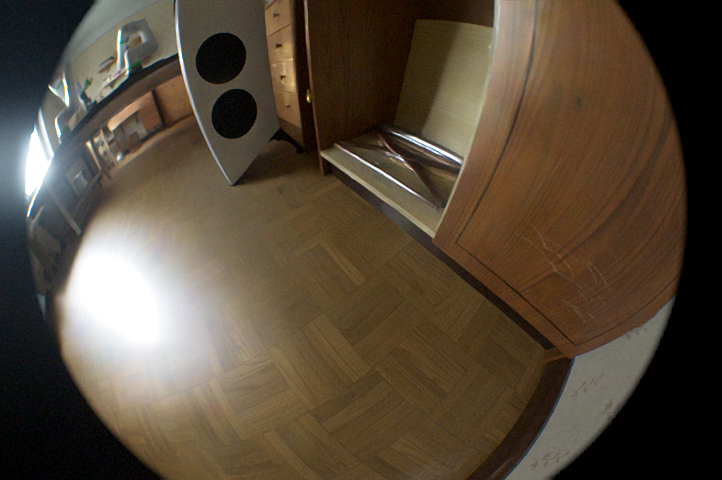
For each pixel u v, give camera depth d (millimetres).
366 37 468
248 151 677
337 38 421
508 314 323
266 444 142
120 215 569
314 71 453
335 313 375
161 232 508
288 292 406
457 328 332
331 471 110
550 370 169
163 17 770
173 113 1738
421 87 640
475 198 254
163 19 798
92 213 574
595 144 79
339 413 219
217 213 585
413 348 314
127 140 1304
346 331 347
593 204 100
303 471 103
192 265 430
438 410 207
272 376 264
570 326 141
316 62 438
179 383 183
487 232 259
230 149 606
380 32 481
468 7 351
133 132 1434
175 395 152
